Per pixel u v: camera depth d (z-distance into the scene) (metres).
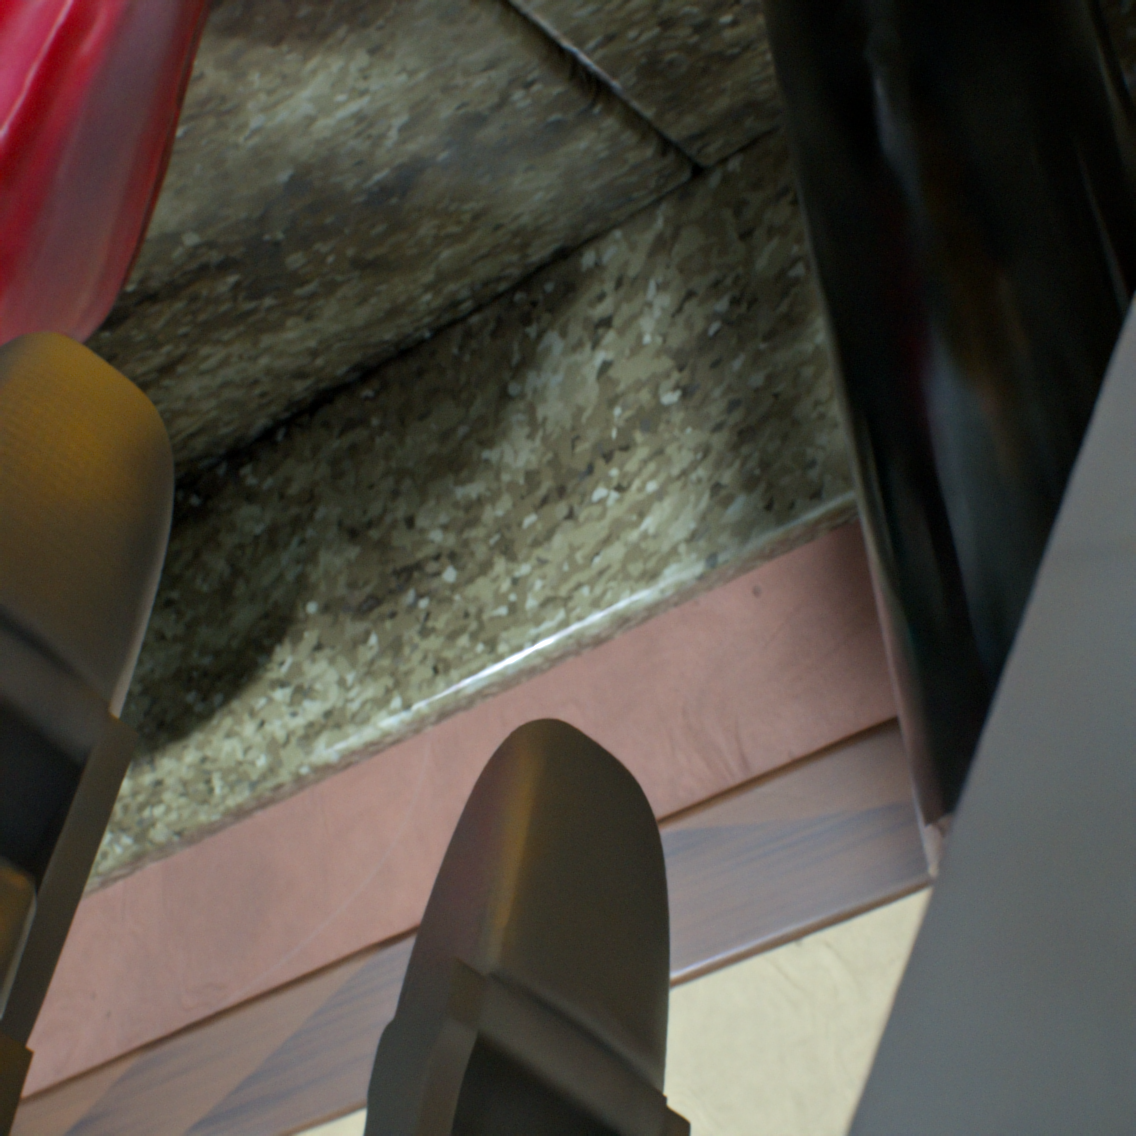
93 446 0.147
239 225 0.402
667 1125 0.153
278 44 0.345
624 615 0.455
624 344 0.459
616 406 0.458
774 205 0.442
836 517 0.436
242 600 0.511
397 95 0.376
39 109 0.250
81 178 0.259
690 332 0.450
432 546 0.482
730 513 0.441
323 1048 0.510
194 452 0.508
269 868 0.530
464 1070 0.144
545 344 0.470
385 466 0.491
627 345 0.458
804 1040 0.450
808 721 0.454
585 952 0.154
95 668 0.137
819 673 0.453
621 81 0.401
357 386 0.498
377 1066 0.153
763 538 0.437
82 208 0.262
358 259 0.436
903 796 0.436
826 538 0.455
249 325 0.448
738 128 0.440
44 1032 0.566
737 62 0.410
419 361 0.488
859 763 0.442
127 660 0.142
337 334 0.470
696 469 0.447
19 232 0.257
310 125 0.375
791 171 0.440
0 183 0.253
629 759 0.477
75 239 0.264
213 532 0.517
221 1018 0.528
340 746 0.491
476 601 0.474
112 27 0.248
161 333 0.437
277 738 0.501
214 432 0.500
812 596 0.456
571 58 0.392
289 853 0.527
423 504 0.484
